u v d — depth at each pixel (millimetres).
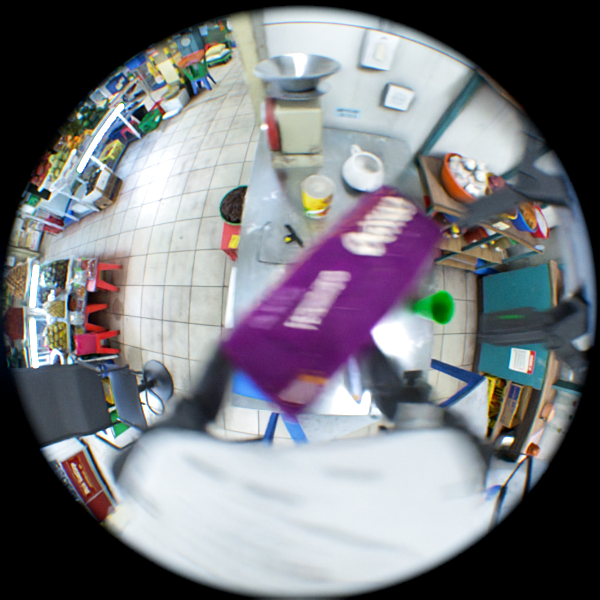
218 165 1389
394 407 70
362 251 100
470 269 1157
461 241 873
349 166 429
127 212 1411
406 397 69
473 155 433
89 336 1006
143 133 1495
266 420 1276
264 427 1273
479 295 1233
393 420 70
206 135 1421
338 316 95
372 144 504
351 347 90
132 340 1340
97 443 1306
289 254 493
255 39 165
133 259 1375
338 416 952
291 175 504
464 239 873
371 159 445
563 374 399
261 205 502
